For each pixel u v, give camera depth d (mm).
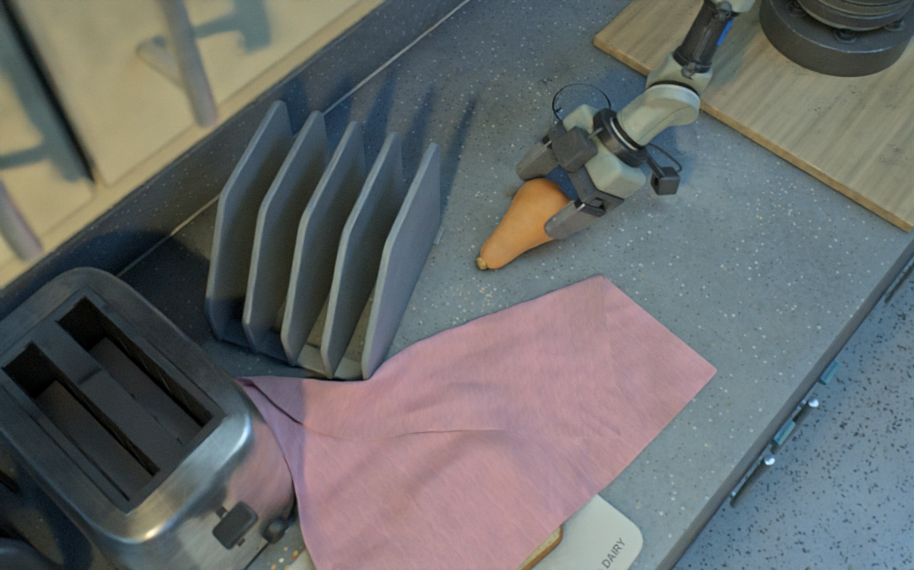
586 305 1038
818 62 1186
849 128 1148
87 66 427
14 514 937
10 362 829
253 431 787
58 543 920
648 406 975
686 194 1123
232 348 1031
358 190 1058
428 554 876
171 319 1054
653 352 1009
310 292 990
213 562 820
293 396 987
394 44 1246
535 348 1015
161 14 385
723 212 1107
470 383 990
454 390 979
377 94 1228
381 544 886
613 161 982
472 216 1117
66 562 910
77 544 919
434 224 1067
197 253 1101
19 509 940
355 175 1032
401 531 891
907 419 1878
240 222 990
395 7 1198
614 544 890
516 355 1011
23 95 410
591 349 1012
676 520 911
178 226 1119
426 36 1284
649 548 898
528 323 1029
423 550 879
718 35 923
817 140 1139
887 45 1161
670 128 1180
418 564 871
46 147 437
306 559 893
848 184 1102
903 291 2038
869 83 1186
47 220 465
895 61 1200
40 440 784
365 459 953
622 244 1088
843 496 1798
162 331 836
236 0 475
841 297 1039
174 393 869
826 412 1892
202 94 425
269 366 1017
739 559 1741
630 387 987
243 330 1033
